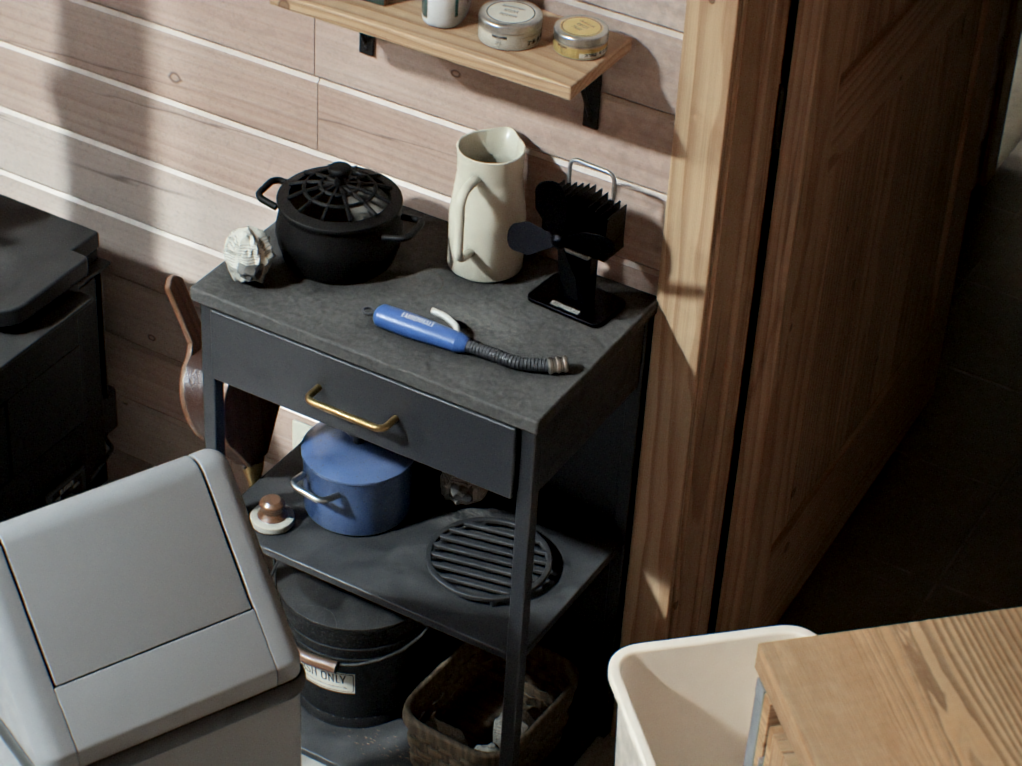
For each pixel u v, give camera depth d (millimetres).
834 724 2305
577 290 3074
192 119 3485
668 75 3011
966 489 4213
